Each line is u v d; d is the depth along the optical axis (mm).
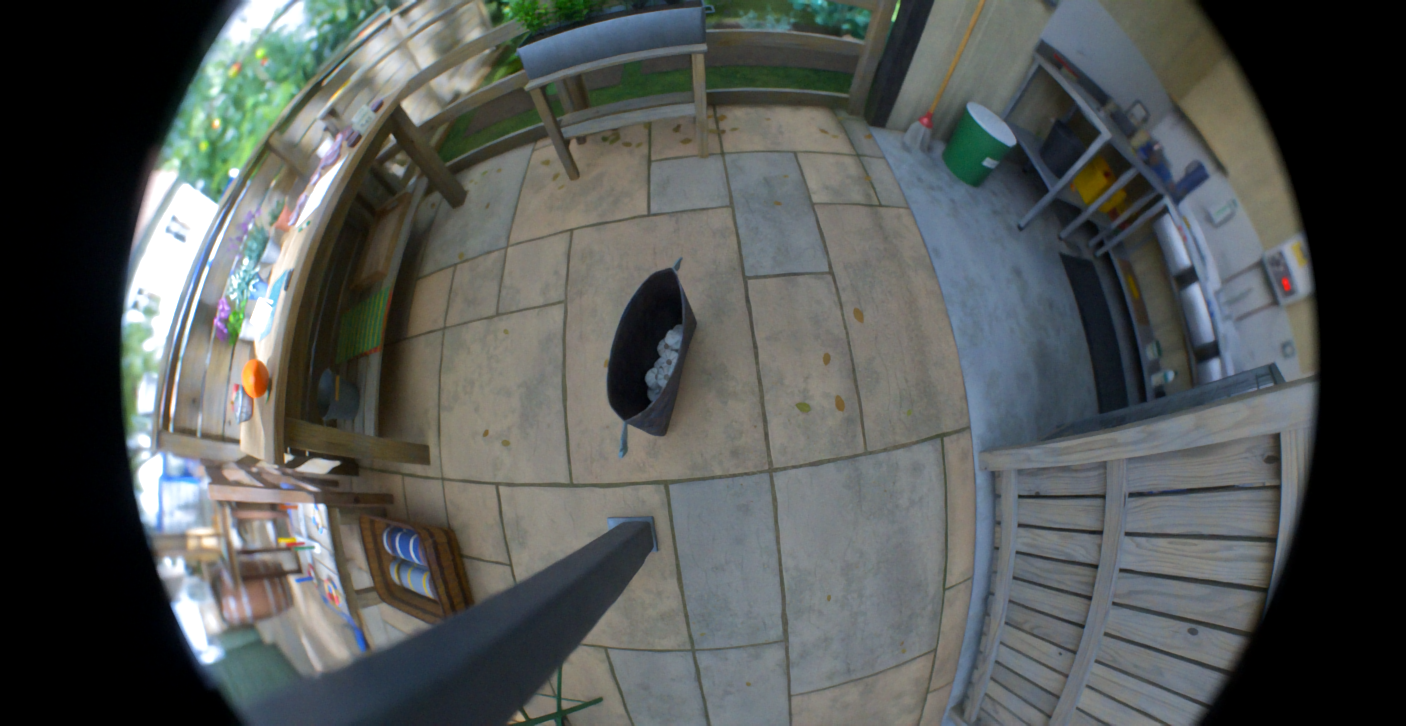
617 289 1180
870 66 1080
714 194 1276
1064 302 1196
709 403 1092
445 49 1197
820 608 928
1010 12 429
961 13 567
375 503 838
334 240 519
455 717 87
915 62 938
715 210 1255
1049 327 1159
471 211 1302
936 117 1258
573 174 1270
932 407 1082
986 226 1278
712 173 1303
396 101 565
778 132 1371
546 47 659
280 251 397
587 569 481
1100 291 1234
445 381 1104
